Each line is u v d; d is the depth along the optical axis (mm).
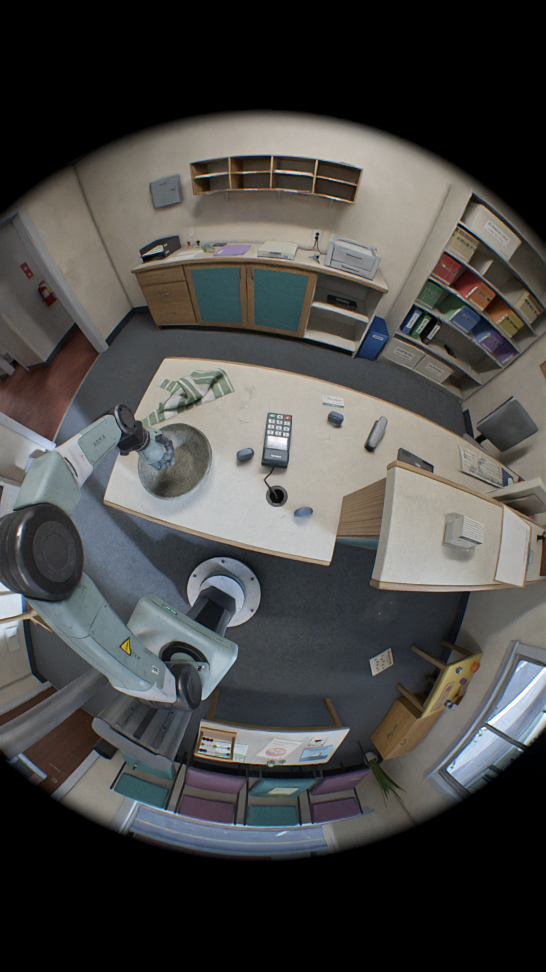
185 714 303
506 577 301
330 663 1175
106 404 1603
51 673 958
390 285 1109
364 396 785
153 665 236
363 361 1734
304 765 833
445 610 1230
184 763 754
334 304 1316
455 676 661
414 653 1154
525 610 497
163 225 796
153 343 1767
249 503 685
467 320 826
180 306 1459
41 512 134
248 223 848
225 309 1474
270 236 964
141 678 199
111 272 1185
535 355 481
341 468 714
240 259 961
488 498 355
